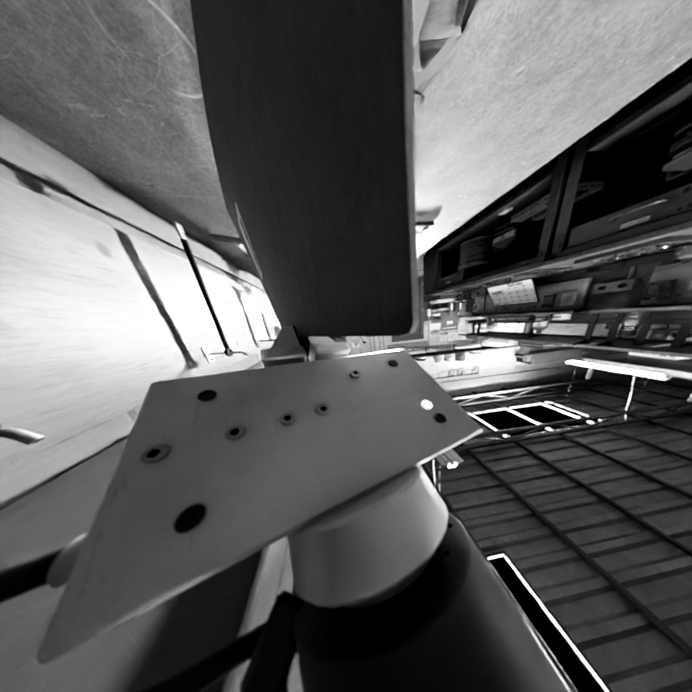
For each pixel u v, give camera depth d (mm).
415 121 196
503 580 1643
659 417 3396
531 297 1593
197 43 88
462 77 163
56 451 159
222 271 496
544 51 151
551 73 166
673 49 157
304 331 109
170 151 203
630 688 1121
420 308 4212
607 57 159
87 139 184
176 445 54
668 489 2242
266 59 58
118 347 197
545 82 172
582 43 148
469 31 136
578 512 2090
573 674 1203
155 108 164
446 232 480
